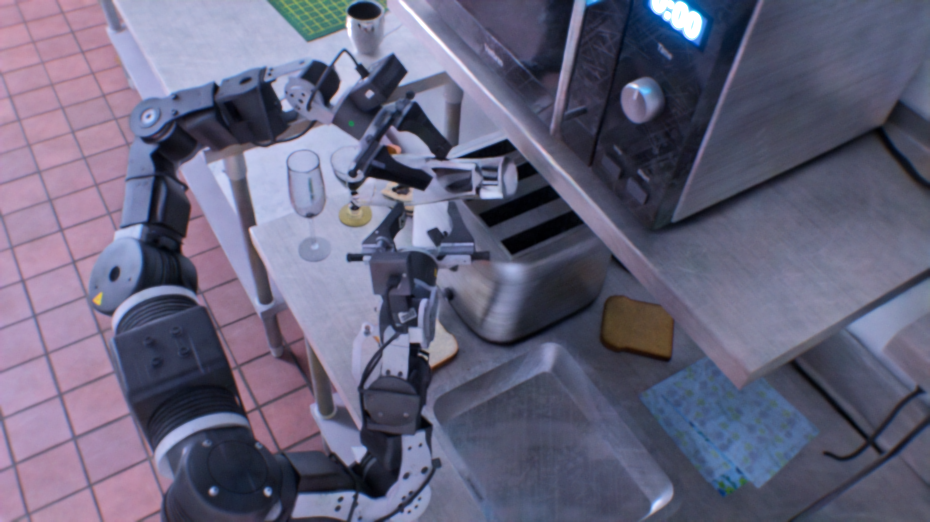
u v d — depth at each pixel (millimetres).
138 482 2039
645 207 853
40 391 2190
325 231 1427
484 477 1143
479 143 1316
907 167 968
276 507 850
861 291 844
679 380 1263
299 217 1445
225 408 854
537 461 1163
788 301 831
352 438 1866
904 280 857
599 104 855
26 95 2966
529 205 1274
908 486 1169
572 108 902
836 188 944
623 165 859
